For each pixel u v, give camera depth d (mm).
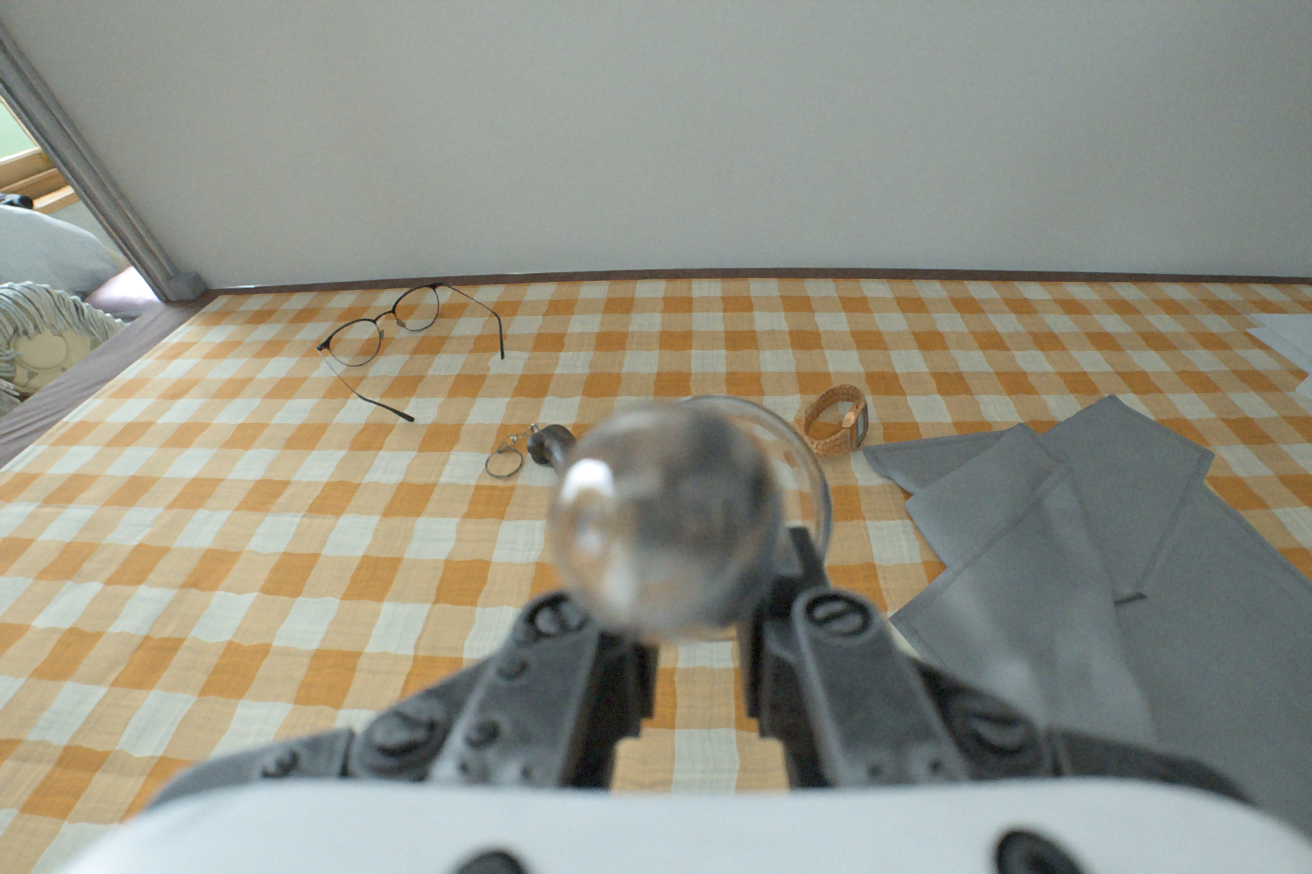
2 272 1157
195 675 281
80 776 240
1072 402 436
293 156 529
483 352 509
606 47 464
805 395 449
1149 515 343
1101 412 417
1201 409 424
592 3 439
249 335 553
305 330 555
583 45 462
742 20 447
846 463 394
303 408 457
